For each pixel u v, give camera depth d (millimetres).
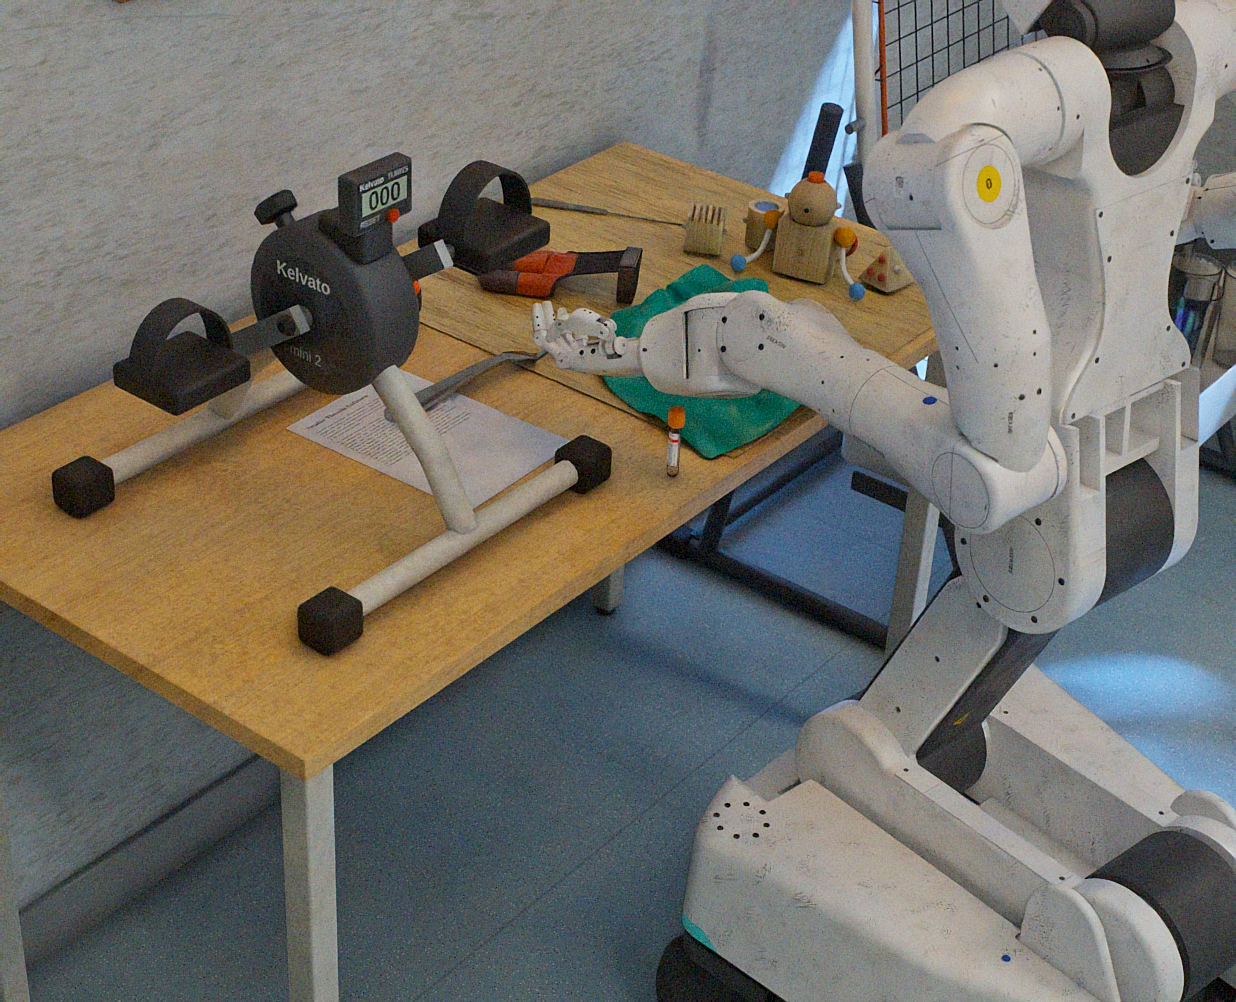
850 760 2369
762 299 2048
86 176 2243
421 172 2682
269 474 2210
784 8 3226
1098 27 1864
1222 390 3278
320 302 2021
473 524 2076
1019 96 1798
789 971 2301
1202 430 3271
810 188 2581
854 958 2237
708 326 2114
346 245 1994
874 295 2618
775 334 2033
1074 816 2367
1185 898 2154
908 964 2196
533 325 2264
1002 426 1821
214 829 2819
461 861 2827
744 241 2727
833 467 3715
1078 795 2352
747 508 3528
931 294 1805
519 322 2513
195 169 2366
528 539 2132
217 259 2446
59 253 2253
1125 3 1882
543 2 2753
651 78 3012
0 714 2436
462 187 2034
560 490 2176
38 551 2072
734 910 2331
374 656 1958
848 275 2602
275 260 2038
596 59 2891
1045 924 2170
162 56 2267
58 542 2087
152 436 2194
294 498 2174
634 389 2382
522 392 2379
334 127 2522
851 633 3304
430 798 2930
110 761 2619
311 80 2462
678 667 3208
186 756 2735
